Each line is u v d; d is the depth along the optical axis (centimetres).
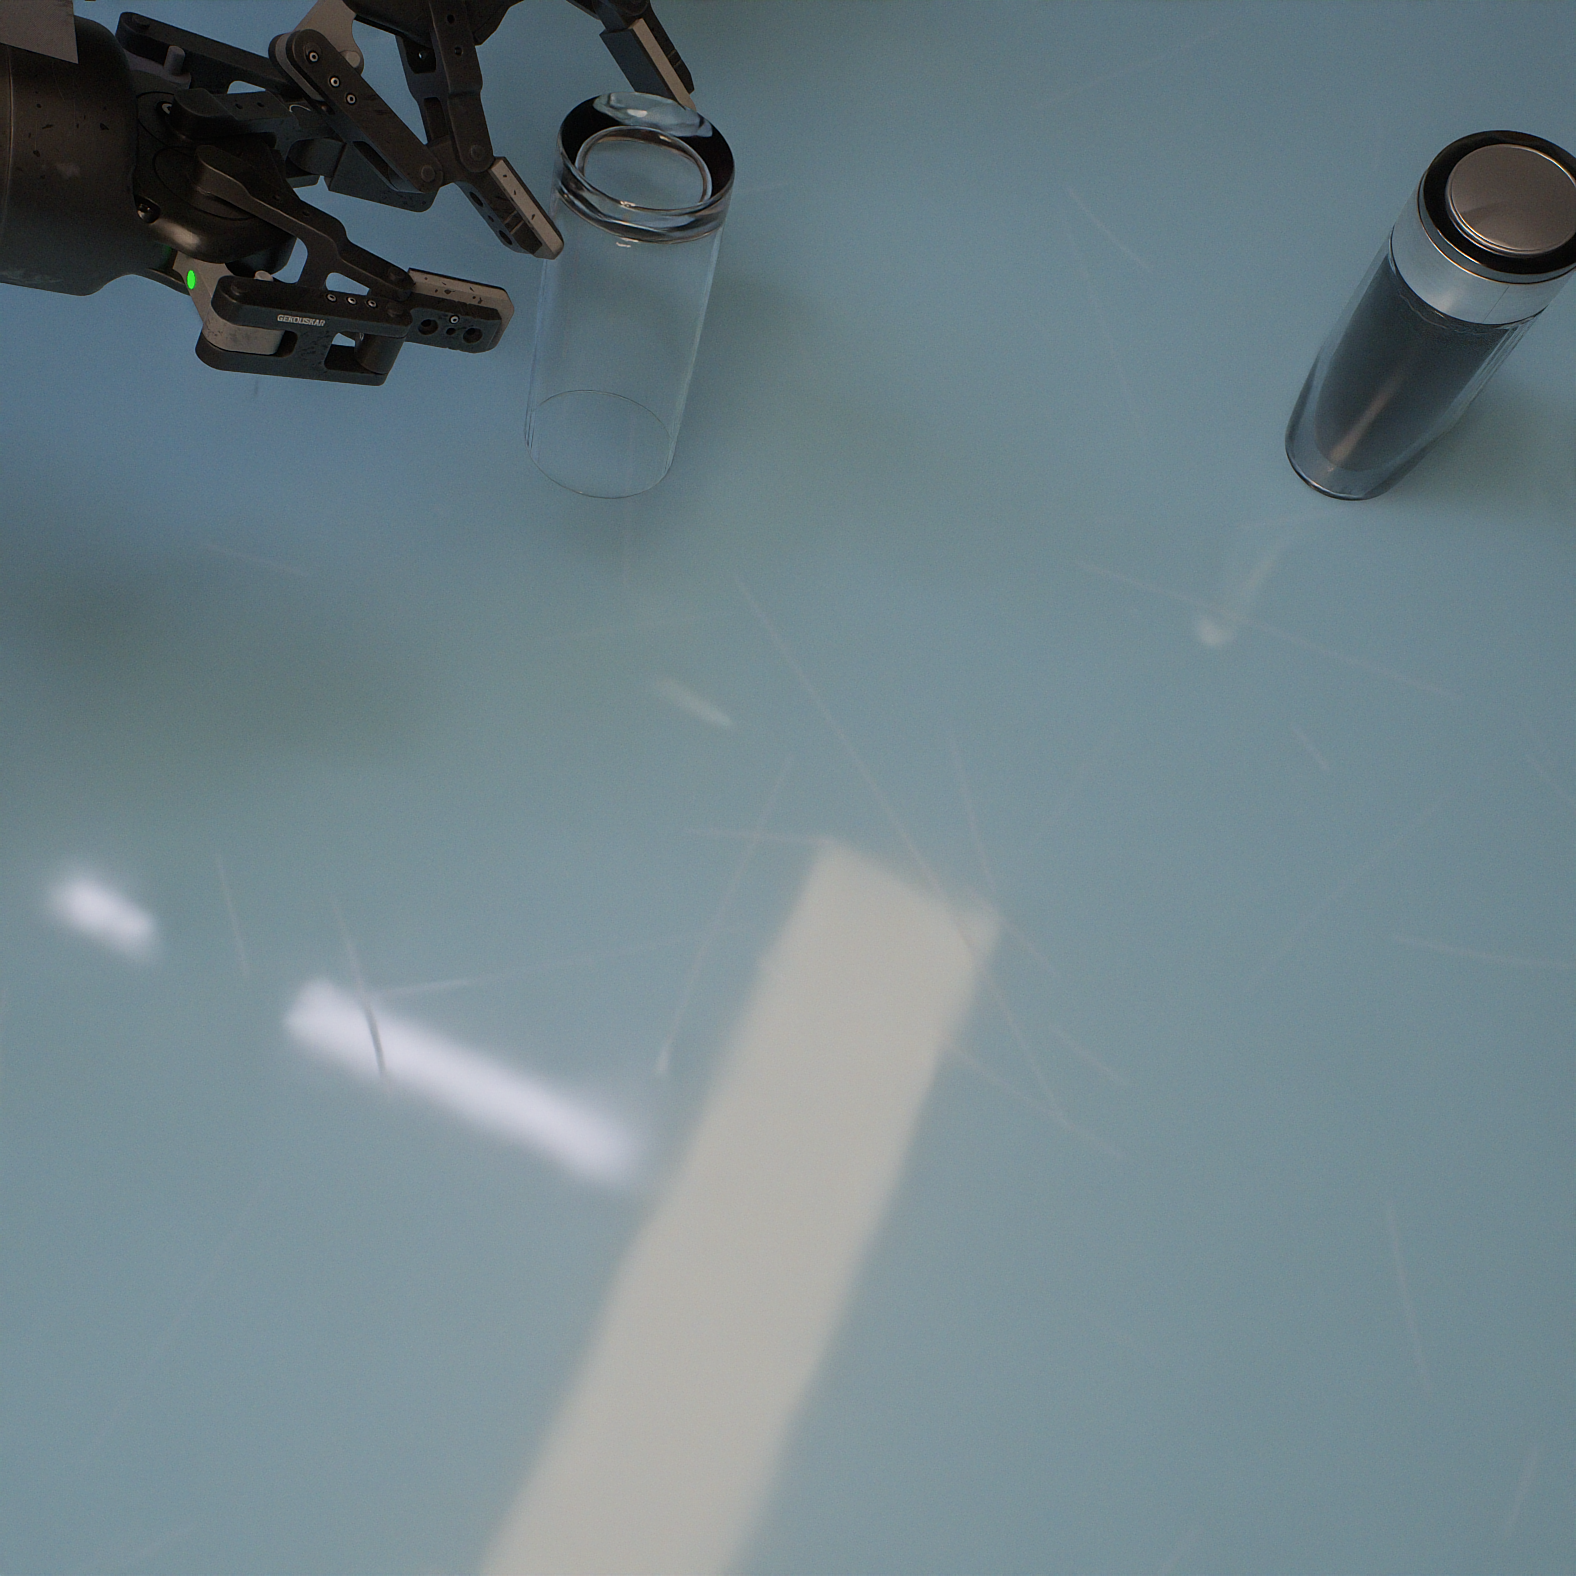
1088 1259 59.3
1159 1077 61.7
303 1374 58.1
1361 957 63.3
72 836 65.6
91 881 64.9
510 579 69.7
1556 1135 60.8
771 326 74.3
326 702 67.6
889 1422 57.4
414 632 68.8
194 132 42.6
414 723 67.3
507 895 64.5
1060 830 65.3
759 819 65.6
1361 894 64.3
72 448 72.2
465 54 45.2
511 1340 58.5
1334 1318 58.5
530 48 80.3
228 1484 56.9
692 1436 57.3
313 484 71.4
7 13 36.0
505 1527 56.3
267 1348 58.5
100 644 68.7
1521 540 69.9
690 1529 56.2
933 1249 59.5
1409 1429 57.2
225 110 43.1
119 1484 56.9
